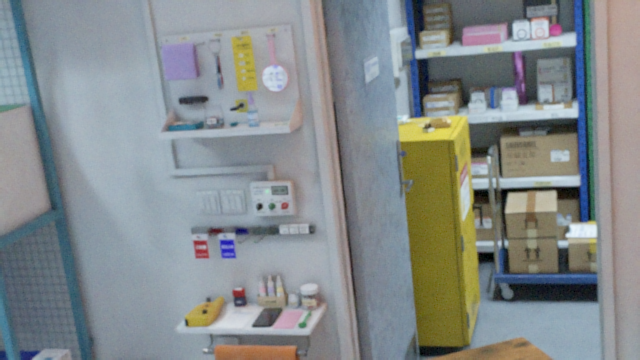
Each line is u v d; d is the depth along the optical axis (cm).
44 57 300.6
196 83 286.1
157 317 317.8
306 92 278.0
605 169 257.8
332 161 286.9
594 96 258.4
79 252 319.2
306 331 276.0
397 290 359.3
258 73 279.2
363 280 304.8
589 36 482.4
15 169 291.5
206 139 292.4
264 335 307.5
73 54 297.2
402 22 511.3
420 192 400.4
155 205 304.9
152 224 307.4
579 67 488.4
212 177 295.7
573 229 482.1
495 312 465.5
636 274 265.1
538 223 462.5
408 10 505.6
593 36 253.8
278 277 296.1
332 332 299.6
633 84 250.2
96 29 292.2
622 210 260.9
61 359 311.2
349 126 291.8
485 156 545.6
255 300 304.5
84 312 326.1
